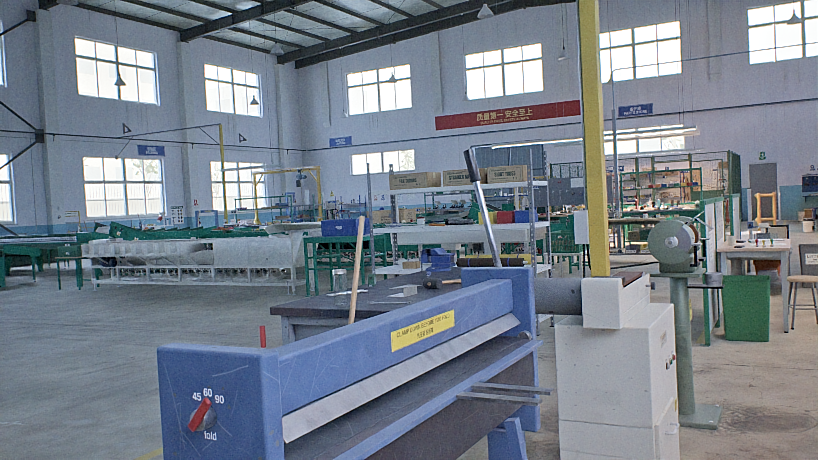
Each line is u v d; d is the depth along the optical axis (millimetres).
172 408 1103
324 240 10210
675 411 3065
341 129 33572
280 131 33165
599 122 3525
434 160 31281
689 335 3968
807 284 8665
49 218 22781
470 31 30121
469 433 1603
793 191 24611
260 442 1019
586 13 3526
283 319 3327
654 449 2612
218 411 1056
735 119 25370
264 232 14717
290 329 3326
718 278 3866
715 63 25477
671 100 26379
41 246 17014
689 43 25972
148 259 12298
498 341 1997
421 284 3904
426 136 31408
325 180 34180
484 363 1739
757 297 5805
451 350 1635
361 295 3565
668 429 2801
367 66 32687
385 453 1279
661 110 26569
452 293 1793
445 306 1655
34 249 15348
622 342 2639
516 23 29119
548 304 2774
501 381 1784
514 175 6706
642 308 2994
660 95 26557
